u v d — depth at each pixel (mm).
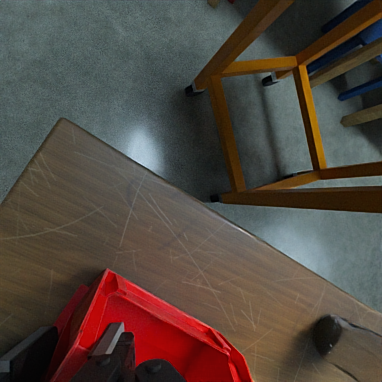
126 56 925
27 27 828
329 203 497
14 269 155
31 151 830
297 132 1154
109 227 173
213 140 1027
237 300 202
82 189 168
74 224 166
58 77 856
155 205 182
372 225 1295
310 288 224
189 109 998
